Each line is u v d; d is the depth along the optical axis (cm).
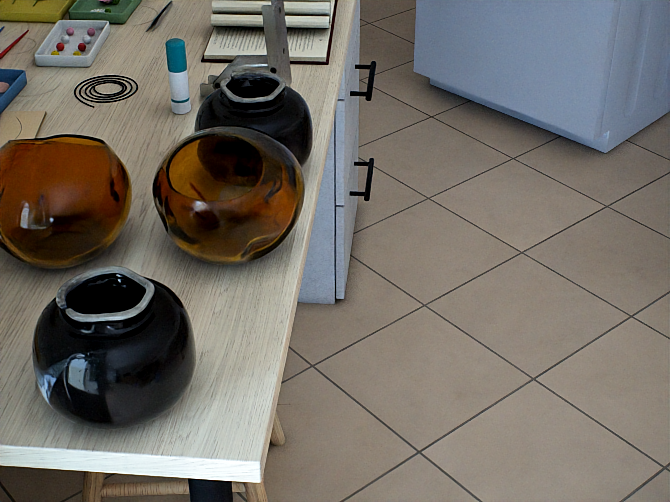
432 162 278.6
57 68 151.3
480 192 266.2
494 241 248.2
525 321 223.6
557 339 218.7
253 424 91.8
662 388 206.3
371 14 361.4
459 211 259.0
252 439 90.4
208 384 96.1
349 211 230.9
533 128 293.9
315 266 223.4
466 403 203.0
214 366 98.1
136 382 87.1
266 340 101.2
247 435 90.7
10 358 99.2
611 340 218.3
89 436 90.7
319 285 226.1
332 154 207.8
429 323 223.1
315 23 156.6
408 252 244.6
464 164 277.7
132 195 122.9
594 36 260.0
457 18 288.3
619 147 284.9
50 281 109.1
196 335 101.8
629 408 201.7
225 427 91.6
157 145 132.6
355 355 214.7
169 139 133.9
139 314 88.0
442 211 259.0
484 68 288.9
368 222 255.1
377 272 238.2
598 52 261.1
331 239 219.1
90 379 86.3
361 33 348.2
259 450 89.3
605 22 256.2
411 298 230.3
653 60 280.5
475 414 200.5
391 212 258.7
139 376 87.0
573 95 271.8
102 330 87.4
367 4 368.8
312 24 156.7
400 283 234.8
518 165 277.2
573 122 275.3
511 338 219.0
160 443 90.0
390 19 357.8
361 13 362.2
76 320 87.3
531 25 272.0
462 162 278.6
